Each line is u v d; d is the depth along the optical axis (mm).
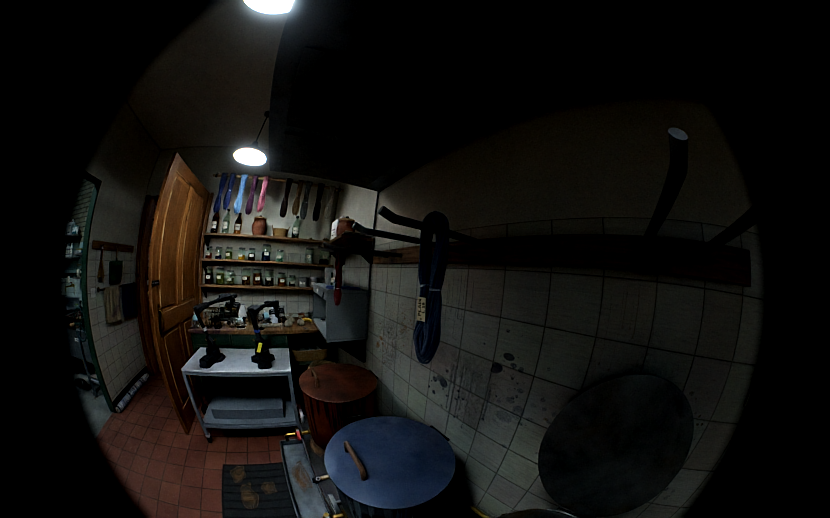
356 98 450
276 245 2038
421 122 587
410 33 190
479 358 656
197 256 1362
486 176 632
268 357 1288
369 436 576
